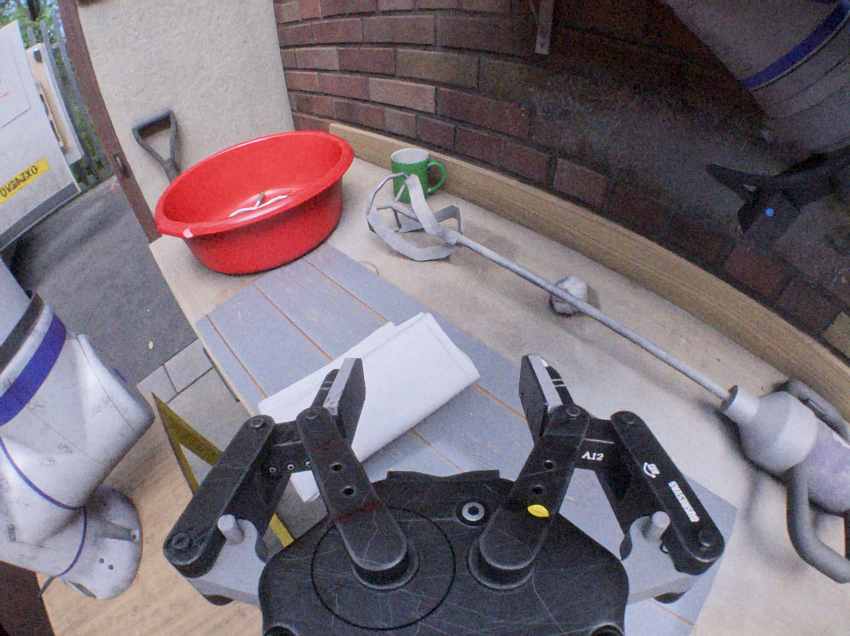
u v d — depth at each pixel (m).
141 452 0.467
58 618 0.224
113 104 0.609
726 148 0.362
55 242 2.152
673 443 0.363
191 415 1.164
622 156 0.489
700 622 0.213
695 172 0.416
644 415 0.393
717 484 0.318
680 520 0.064
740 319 0.442
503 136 0.624
